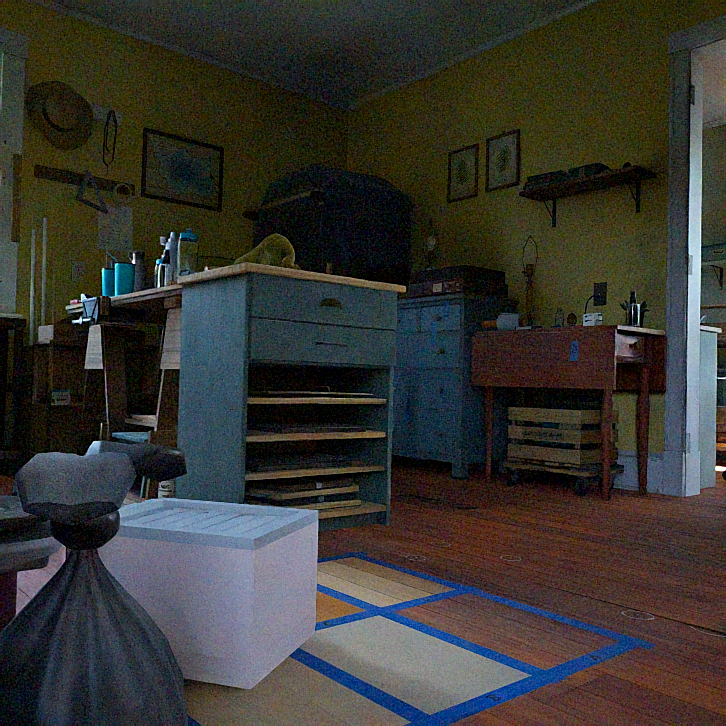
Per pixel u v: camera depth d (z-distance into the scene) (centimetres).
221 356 214.2
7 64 374.5
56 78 392.2
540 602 157.7
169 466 67.1
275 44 434.7
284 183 436.3
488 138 418.8
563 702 107.5
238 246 464.4
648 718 102.9
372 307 233.0
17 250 377.1
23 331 380.6
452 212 441.0
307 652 124.7
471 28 409.2
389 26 409.3
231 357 209.7
